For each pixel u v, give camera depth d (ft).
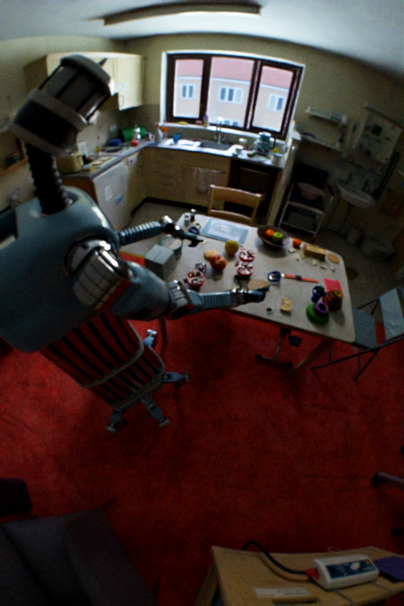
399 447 4.251
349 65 3.939
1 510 1.860
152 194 9.068
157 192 8.960
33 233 1.089
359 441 4.444
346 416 4.852
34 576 1.122
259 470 4.072
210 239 4.497
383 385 5.390
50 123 0.766
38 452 3.629
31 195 5.195
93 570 1.267
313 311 3.506
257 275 4.009
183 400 4.895
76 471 3.595
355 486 3.747
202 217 4.971
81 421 4.282
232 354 5.690
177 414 4.692
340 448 4.360
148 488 3.657
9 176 4.104
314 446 4.408
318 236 9.380
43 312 1.341
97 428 4.258
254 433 4.568
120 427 3.894
